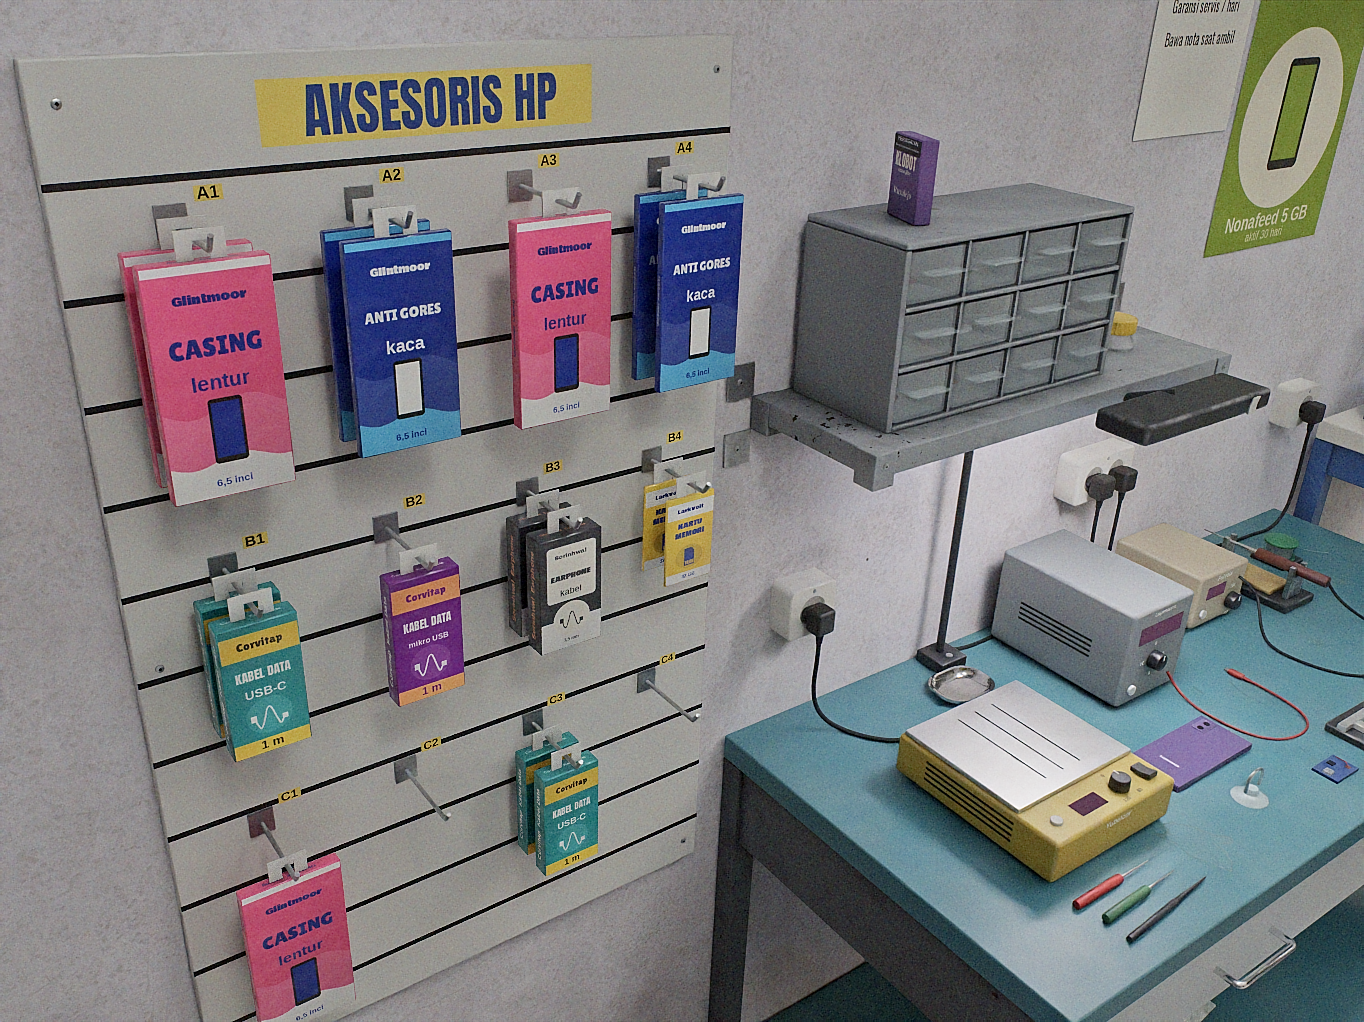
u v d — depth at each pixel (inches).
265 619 40.20
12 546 38.44
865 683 66.64
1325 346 83.86
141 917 46.32
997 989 49.62
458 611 44.62
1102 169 62.65
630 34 44.17
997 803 54.27
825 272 51.41
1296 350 81.71
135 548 40.11
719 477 55.17
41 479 38.18
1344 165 76.29
